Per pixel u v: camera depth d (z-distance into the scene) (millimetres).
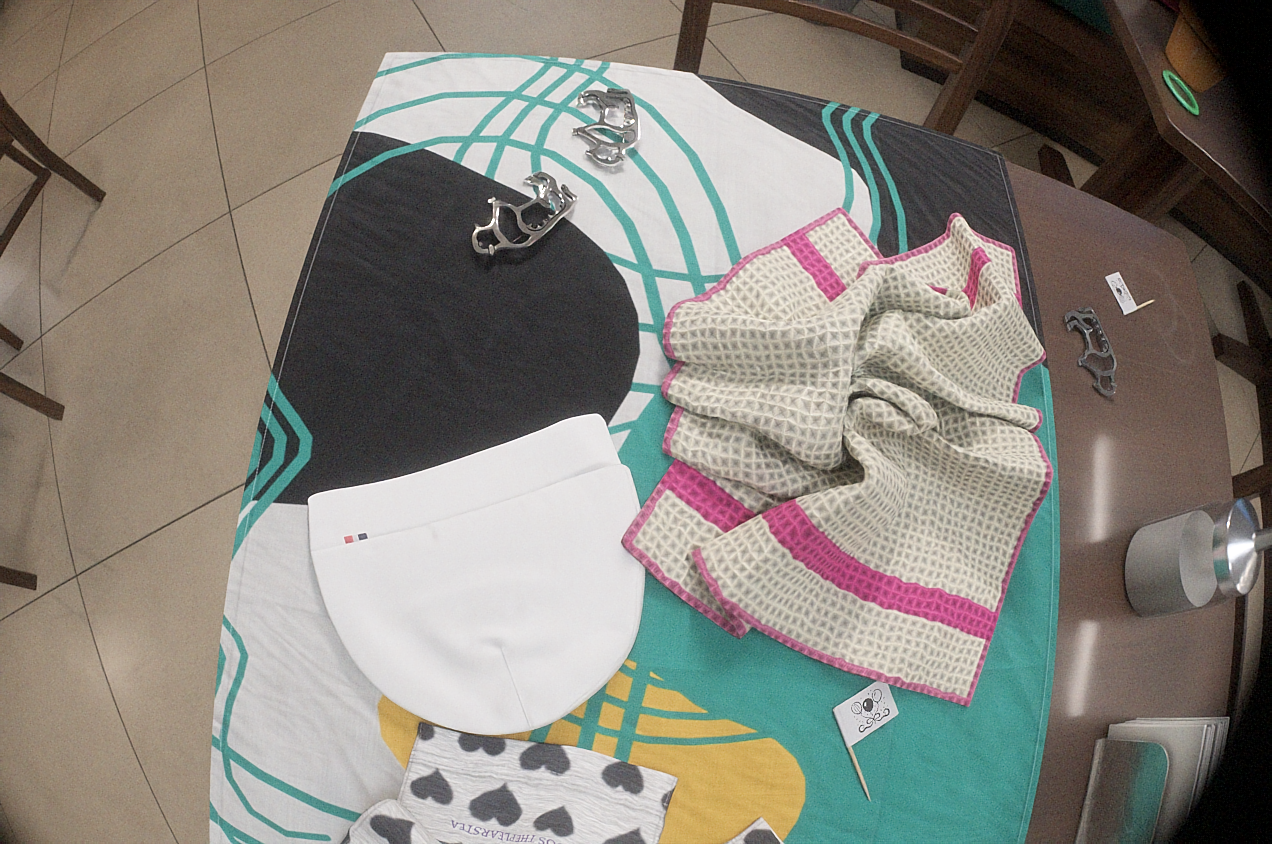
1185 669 306
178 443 1112
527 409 360
